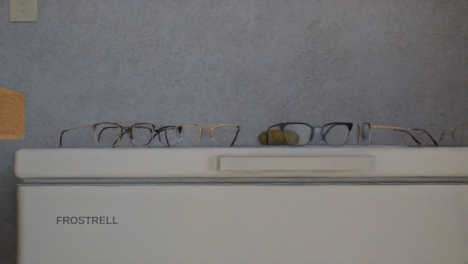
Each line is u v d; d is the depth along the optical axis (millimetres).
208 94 2094
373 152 1475
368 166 1440
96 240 1488
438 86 2080
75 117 2102
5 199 2103
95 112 2100
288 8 2092
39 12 2107
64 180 1505
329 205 1479
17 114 690
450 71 2080
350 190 1478
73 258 1489
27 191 1492
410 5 2084
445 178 1488
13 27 2108
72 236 1489
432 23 2083
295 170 1444
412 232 1474
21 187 1495
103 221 1488
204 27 2096
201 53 2096
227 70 2094
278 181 1496
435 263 1473
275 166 1444
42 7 2107
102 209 1488
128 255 1486
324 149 1480
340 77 2087
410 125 2081
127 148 1495
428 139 2079
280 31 2092
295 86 2089
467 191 1473
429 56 2082
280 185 1481
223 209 1483
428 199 1474
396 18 2085
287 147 1490
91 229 1488
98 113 2100
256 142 2090
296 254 1479
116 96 2100
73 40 2104
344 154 1475
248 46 2093
